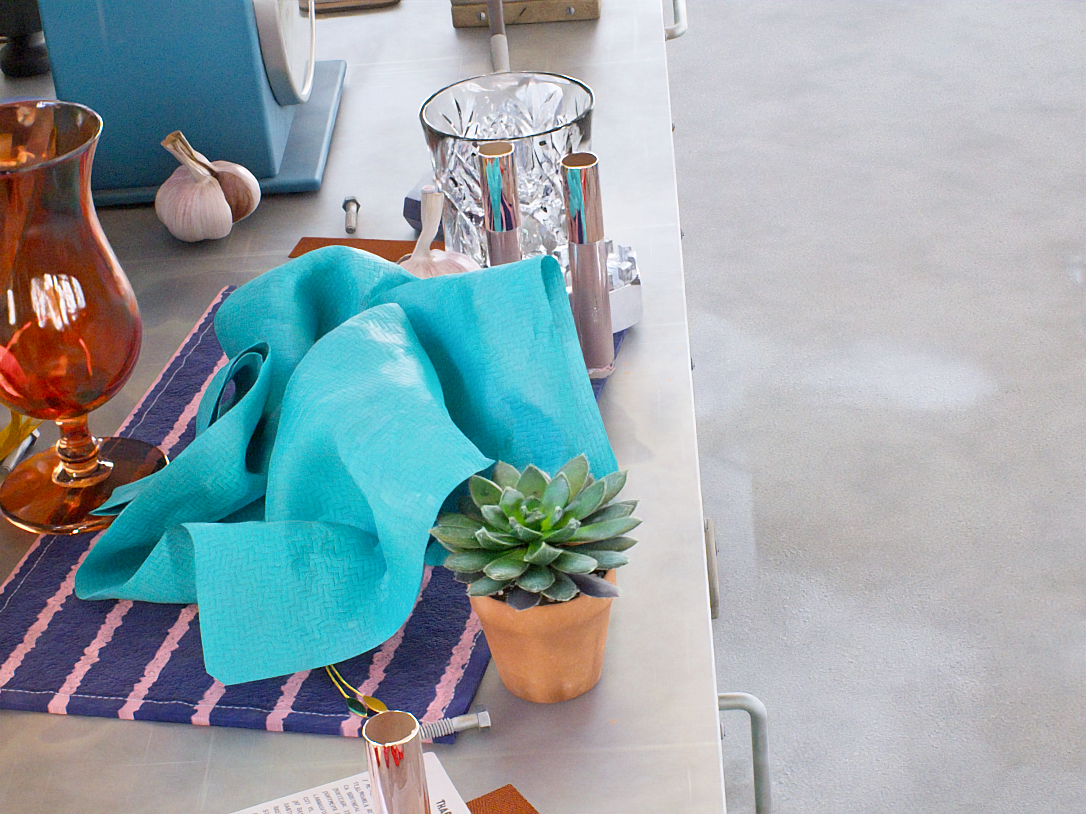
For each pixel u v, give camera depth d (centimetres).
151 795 92.9
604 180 138.6
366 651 99.4
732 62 367.7
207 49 136.0
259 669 96.0
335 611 97.0
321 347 102.9
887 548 249.3
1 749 96.3
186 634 101.6
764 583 245.7
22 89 158.9
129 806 92.5
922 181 325.3
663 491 108.9
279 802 91.8
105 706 97.6
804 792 216.5
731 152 338.9
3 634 102.7
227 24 135.3
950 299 295.4
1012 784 215.0
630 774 91.6
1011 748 219.4
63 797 93.3
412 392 99.2
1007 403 272.7
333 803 91.5
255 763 94.1
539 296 102.5
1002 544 248.2
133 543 104.3
